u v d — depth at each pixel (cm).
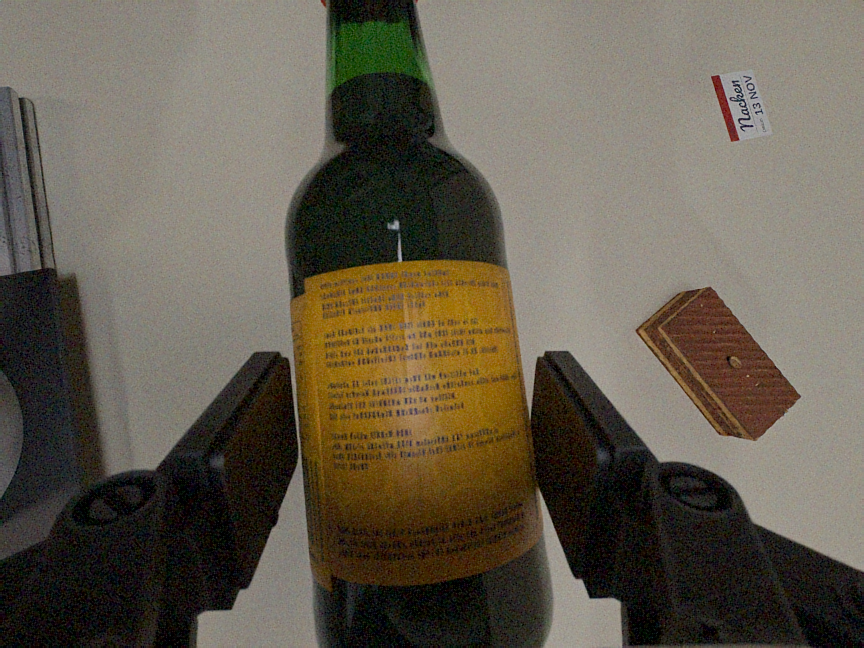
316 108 33.1
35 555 5.6
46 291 27.3
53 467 26.1
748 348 30.6
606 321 33.3
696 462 32.7
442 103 34.2
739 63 37.2
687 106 36.2
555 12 36.1
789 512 32.9
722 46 37.2
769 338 34.4
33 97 31.2
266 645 28.4
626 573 6.6
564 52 35.7
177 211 31.2
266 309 31.0
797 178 36.4
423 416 8.4
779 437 33.5
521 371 10.4
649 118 35.7
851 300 35.5
